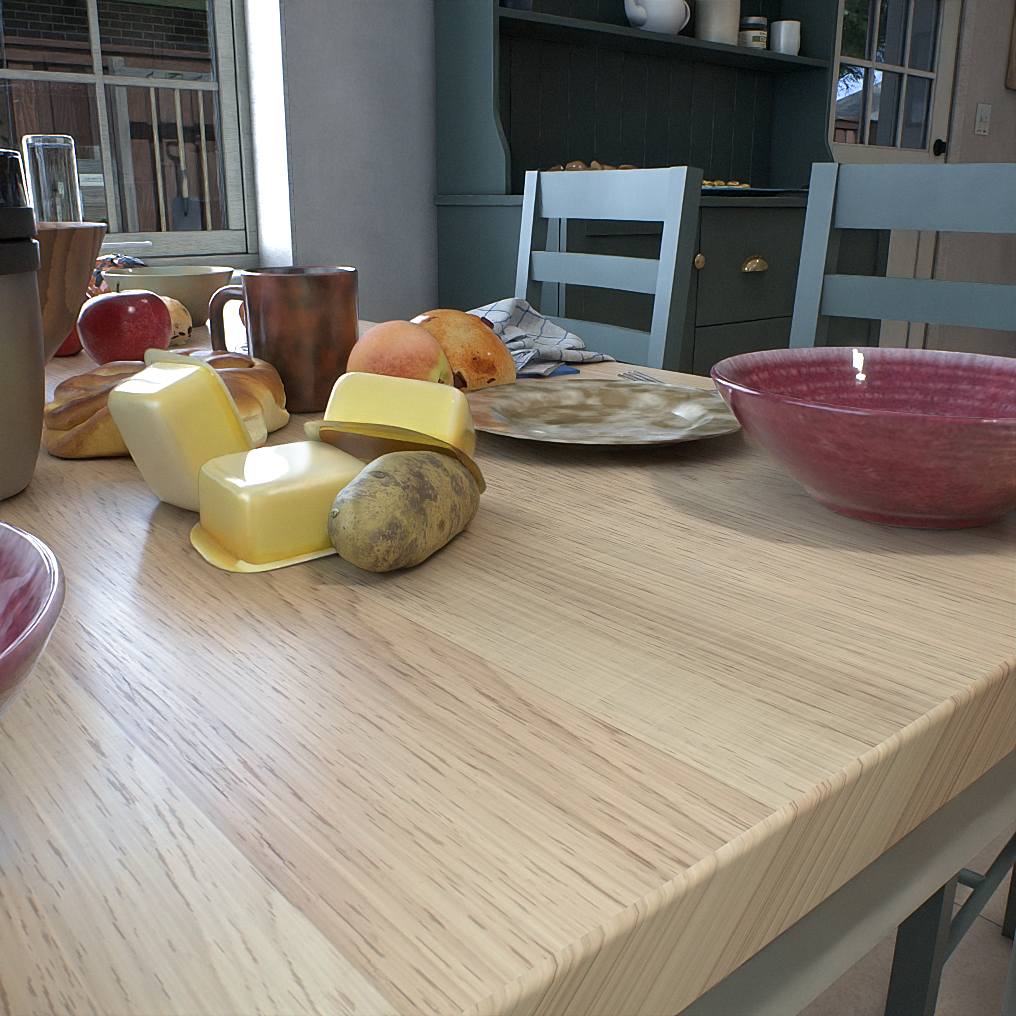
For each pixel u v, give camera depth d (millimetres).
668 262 1481
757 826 244
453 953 202
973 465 408
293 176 2077
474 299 2270
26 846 234
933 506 439
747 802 253
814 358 571
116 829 241
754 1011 351
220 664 327
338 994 191
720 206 2293
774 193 2503
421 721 292
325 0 2032
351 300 701
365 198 2199
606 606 375
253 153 2158
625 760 272
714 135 2852
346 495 390
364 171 2182
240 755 274
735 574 407
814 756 274
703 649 339
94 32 1908
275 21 1992
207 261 2152
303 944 204
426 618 363
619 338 1601
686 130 2772
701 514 483
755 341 2512
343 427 451
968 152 3898
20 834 238
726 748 278
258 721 291
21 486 504
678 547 438
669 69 2675
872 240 2778
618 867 228
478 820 246
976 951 1253
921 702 303
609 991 213
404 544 391
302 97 2049
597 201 1641
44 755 273
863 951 404
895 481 428
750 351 2508
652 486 530
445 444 448
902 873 412
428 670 324
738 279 2411
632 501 504
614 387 727
